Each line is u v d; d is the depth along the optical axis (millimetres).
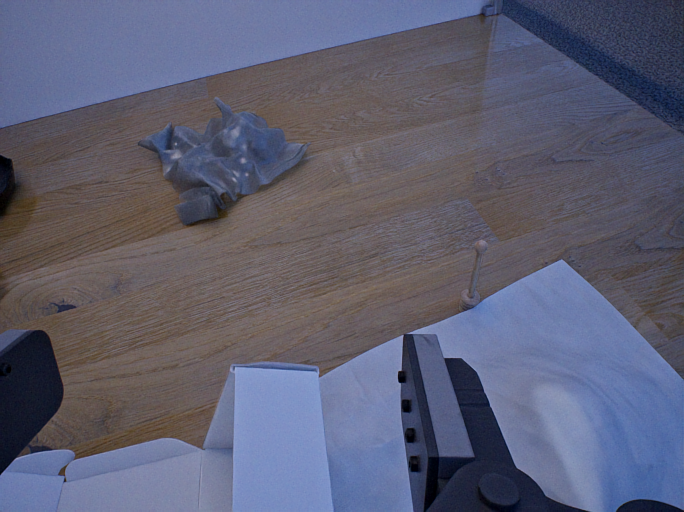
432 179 664
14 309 578
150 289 577
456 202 626
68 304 575
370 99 831
